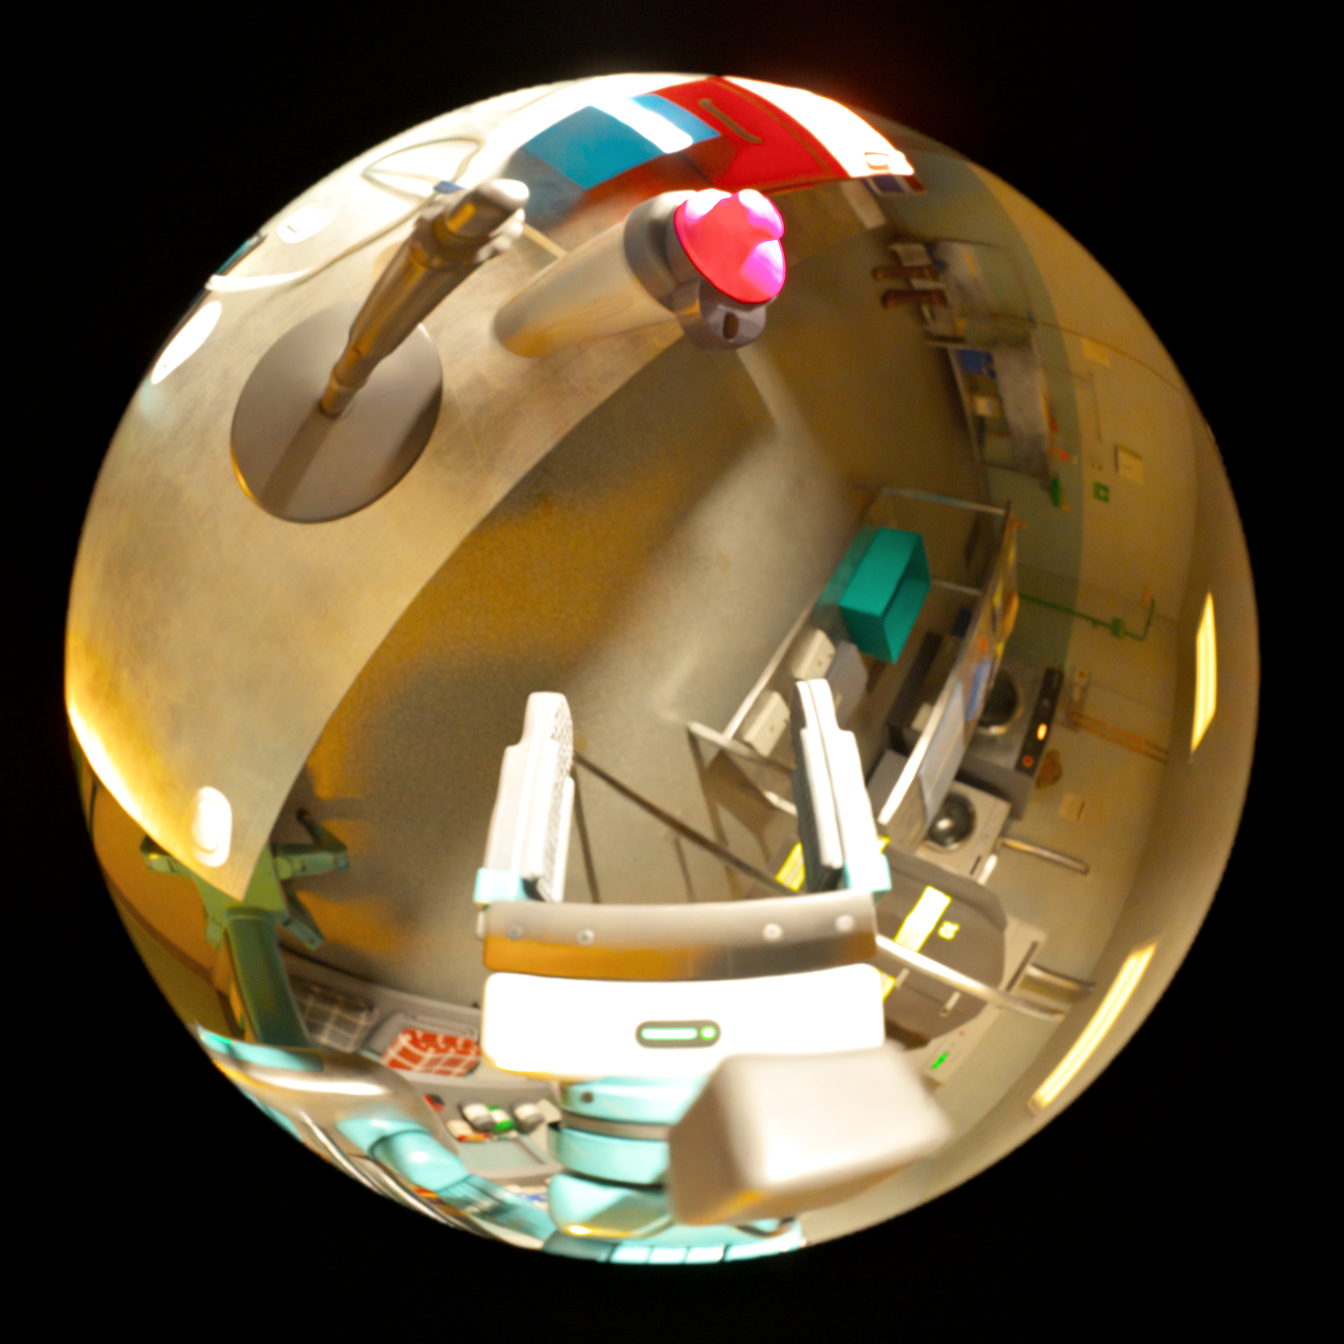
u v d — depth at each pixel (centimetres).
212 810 25.5
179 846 22.6
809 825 15.7
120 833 52.1
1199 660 190.0
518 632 143.3
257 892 77.7
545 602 146.6
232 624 25.4
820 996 9.4
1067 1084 71.6
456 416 33.1
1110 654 342.2
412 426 29.3
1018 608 430.8
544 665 152.3
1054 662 378.7
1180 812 164.0
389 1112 30.3
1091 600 380.4
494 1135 107.4
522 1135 124.8
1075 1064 90.5
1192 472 153.3
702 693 204.0
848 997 9.3
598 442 141.8
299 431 23.2
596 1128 7.2
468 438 34.4
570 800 17.8
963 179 109.4
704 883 248.3
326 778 112.5
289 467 23.9
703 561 184.4
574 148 22.6
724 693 213.4
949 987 90.3
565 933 11.2
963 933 98.0
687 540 176.5
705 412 164.8
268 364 19.4
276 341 19.0
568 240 32.0
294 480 24.5
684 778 211.6
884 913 111.9
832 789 14.5
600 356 39.2
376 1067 35.9
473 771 144.7
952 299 257.6
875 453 250.4
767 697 199.0
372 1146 22.9
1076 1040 124.1
